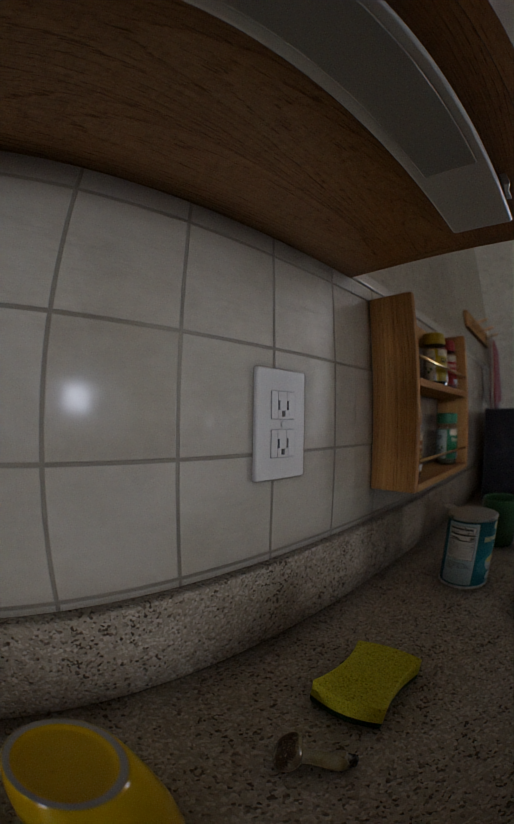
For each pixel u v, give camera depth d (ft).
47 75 0.359
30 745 0.225
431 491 2.057
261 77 0.449
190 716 0.633
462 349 2.064
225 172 0.780
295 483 1.190
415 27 0.256
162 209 0.861
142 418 0.829
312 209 0.952
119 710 0.615
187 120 0.574
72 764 0.218
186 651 0.822
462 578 1.247
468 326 3.044
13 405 0.625
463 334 3.004
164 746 0.507
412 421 1.395
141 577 0.801
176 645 0.803
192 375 0.927
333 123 0.570
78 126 0.538
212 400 0.969
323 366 1.310
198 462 0.933
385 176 0.739
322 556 1.229
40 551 0.640
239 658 0.924
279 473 1.113
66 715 0.542
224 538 0.982
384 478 1.485
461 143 0.475
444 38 0.259
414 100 0.396
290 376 1.157
